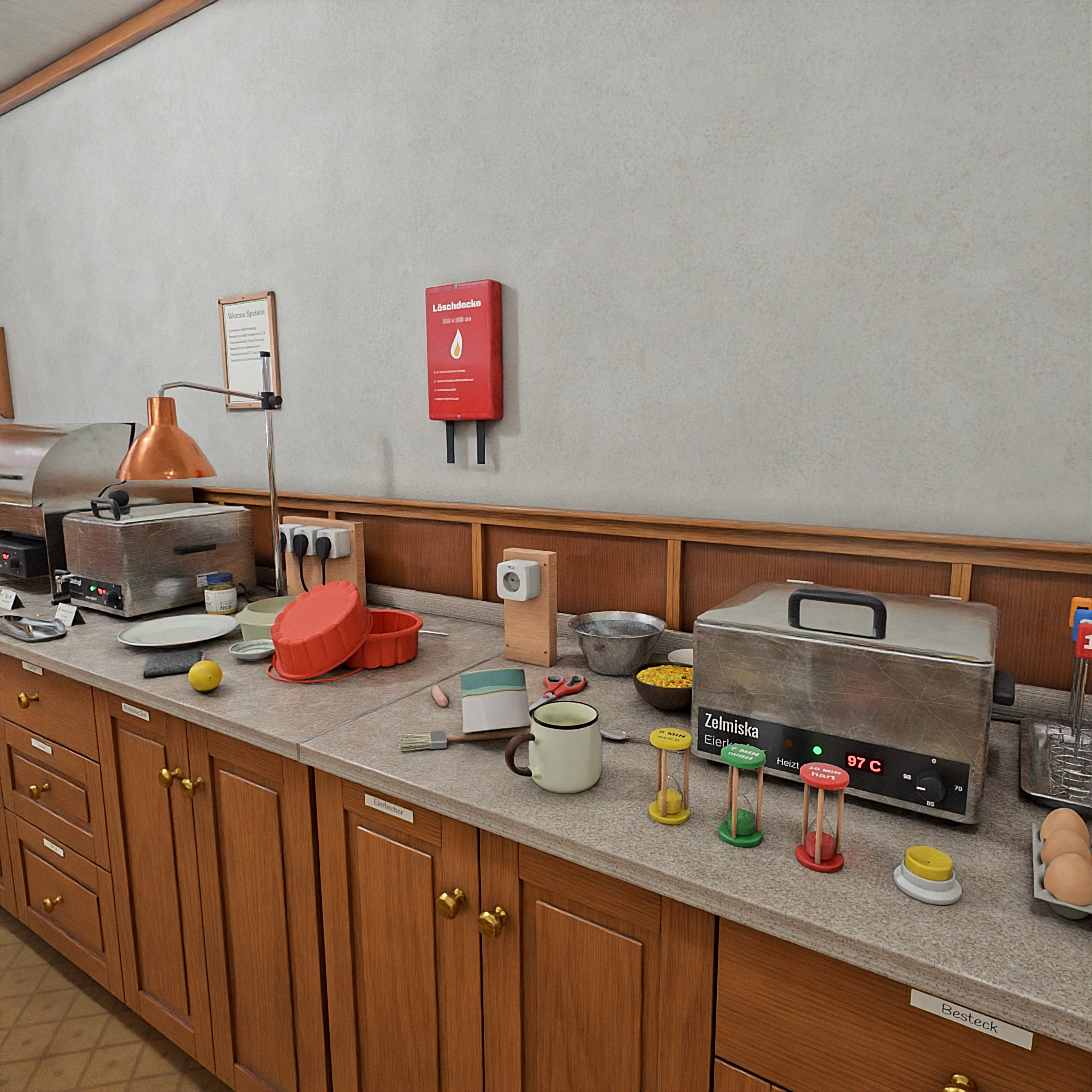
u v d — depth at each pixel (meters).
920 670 0.810
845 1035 0.690
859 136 1.186
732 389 1.353
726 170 1.307
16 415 2.943
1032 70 1.055
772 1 1.229
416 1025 1.034
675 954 0.780
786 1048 0.724
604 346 1.483
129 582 1.713
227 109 2.010
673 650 1.445
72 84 2.408
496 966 0.928
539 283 1.546
